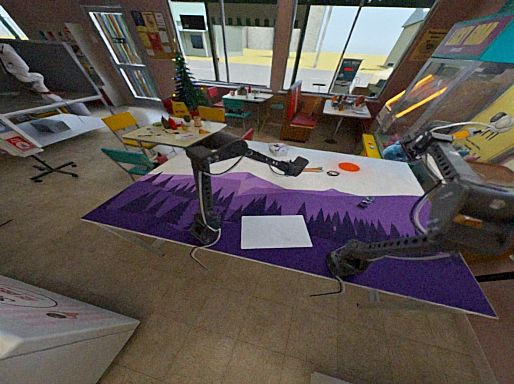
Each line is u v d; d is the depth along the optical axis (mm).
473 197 264
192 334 1096
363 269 587
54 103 2383
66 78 2748
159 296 1249
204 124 2118
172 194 961
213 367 990
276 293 1300
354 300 1288
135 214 840
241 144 433
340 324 1172
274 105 3440
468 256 1163
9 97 2508
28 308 763
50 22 3564
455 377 1004
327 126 4010
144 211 857
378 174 1213
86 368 784
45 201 1897
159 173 1104
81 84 2782
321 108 3717
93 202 1918
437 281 659
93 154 2685
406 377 994
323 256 716
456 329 1180
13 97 2480
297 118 3214
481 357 1030
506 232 256
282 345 1076
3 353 490
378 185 1114
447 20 2363
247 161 1266
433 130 567
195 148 424
